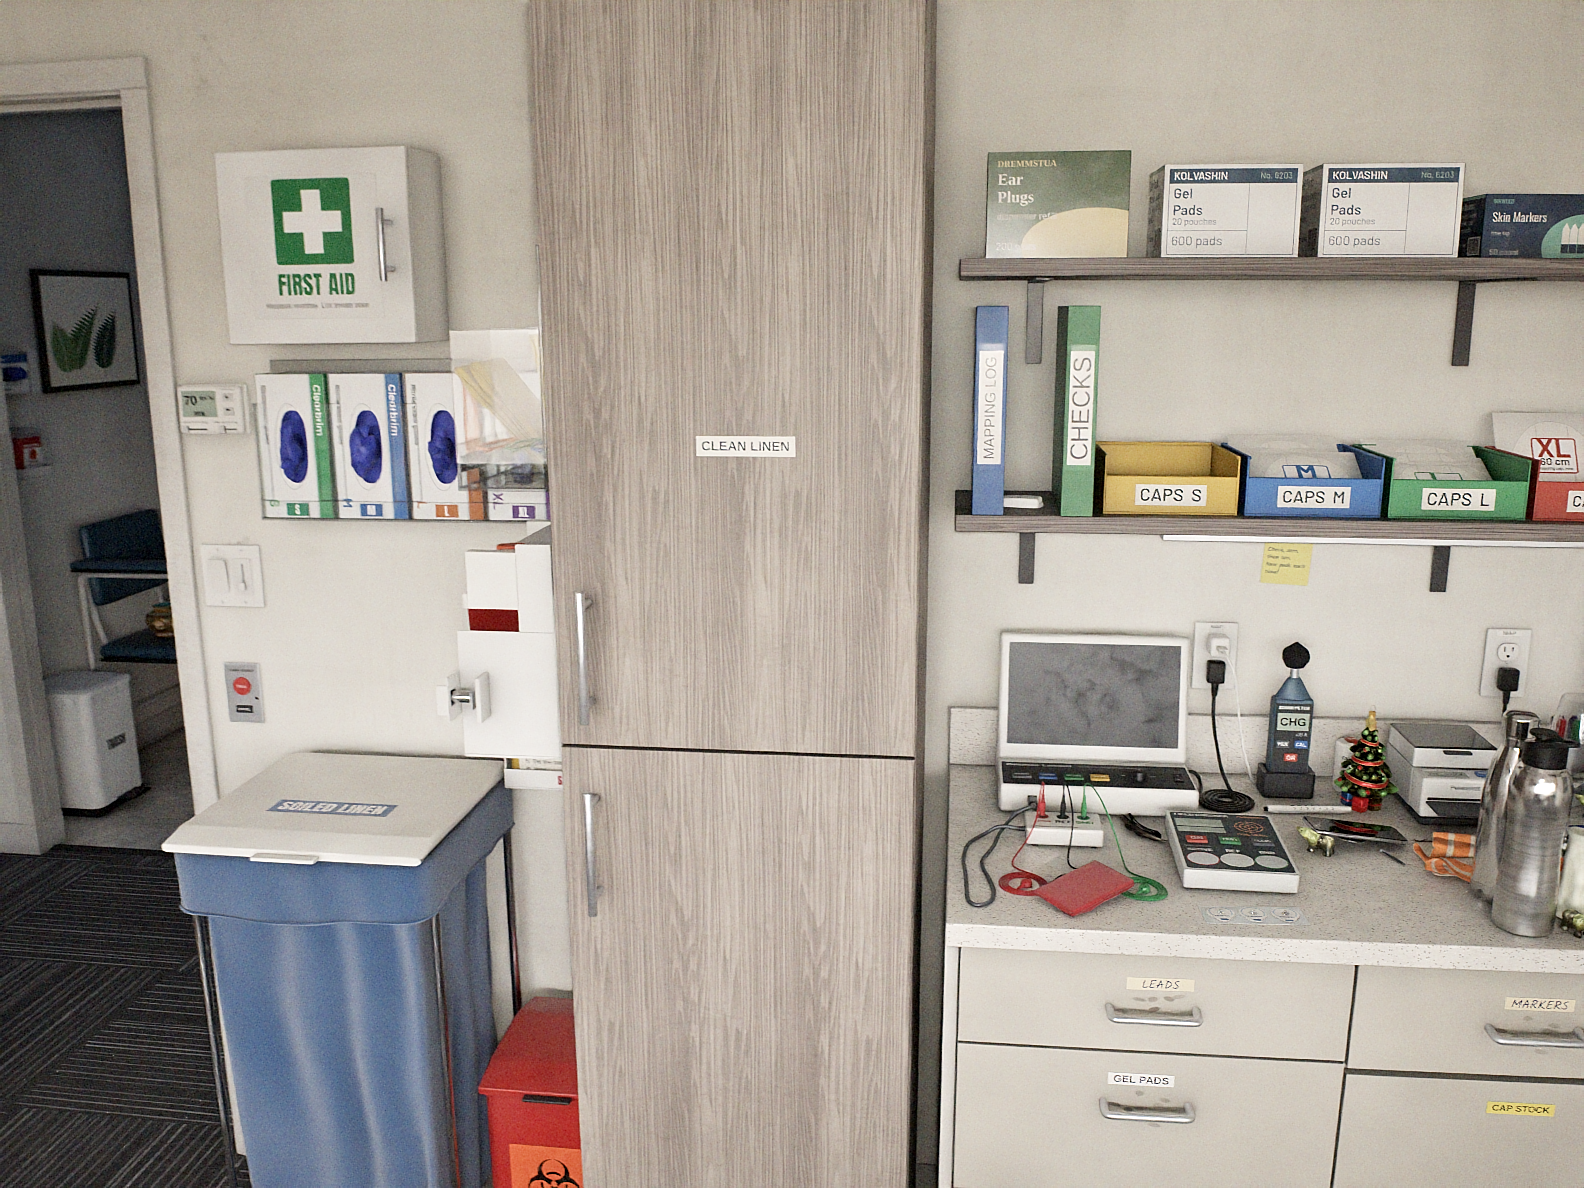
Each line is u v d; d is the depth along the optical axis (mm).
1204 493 1863
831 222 1500
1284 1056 1664
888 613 1591
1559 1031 1611
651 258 1534
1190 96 1973
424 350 2210
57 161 4508
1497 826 1651
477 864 2119
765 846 1678
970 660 2208
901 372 1527
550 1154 2116
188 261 2229
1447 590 2083
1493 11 1893
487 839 2166
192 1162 2581
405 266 2033
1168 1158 1716
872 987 1702
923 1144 2419
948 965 1717
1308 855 1845
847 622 1600
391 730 2372
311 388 2175
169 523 2326
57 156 4507
